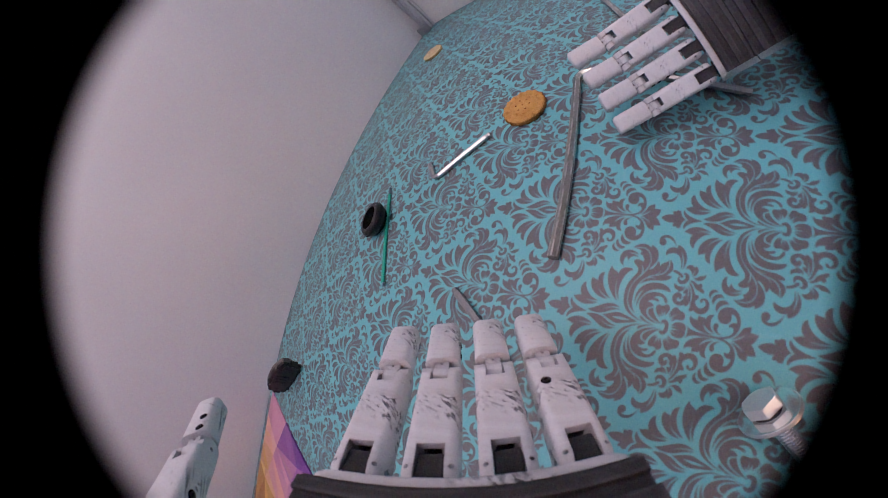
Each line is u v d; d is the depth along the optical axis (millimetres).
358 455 60
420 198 340
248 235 458
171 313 350
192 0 277
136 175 286
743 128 119
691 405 103
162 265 336
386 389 87
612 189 184
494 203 258
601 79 156
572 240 194
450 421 70
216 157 388
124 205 277
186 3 272
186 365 368
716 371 100
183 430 350
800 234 86
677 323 126
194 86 327
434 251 289
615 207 178
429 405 78
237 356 449
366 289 350
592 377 150
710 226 126
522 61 310
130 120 262
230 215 427
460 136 334
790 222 91
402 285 304
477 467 171
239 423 441
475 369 97
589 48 151
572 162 207
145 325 313
